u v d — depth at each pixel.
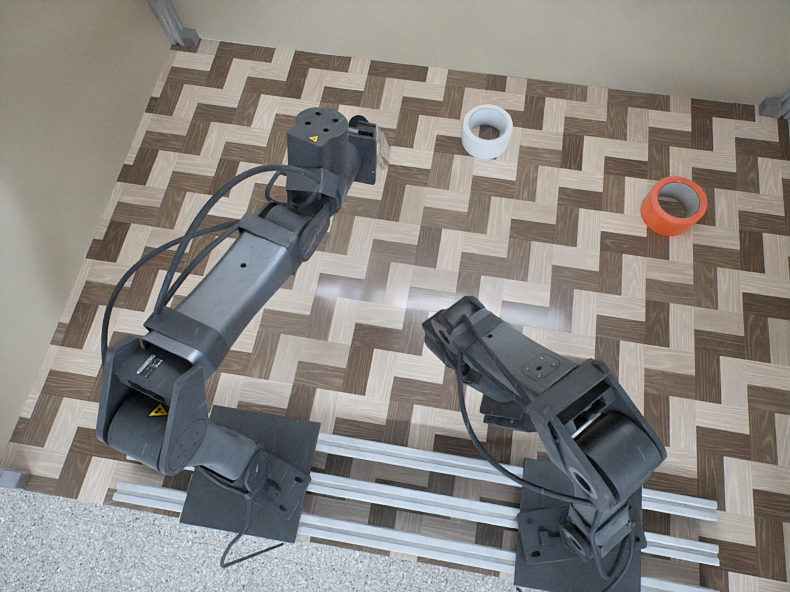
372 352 0.974
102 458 0.917
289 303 1.009
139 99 1.142
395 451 0.885
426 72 1.194
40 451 0.922
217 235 1.061
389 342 0.981
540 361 0.555
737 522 0.870
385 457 0.882
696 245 1.040
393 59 1.197
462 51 1.143
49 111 0.906
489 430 0.924
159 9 1.147
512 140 1.129
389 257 1.039
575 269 1.026
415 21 1.091
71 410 0.946
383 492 0.868
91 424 0.937
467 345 0.622
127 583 1.568
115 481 0.904
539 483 0.859
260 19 1.154
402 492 0.863
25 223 0.891
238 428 0.895
